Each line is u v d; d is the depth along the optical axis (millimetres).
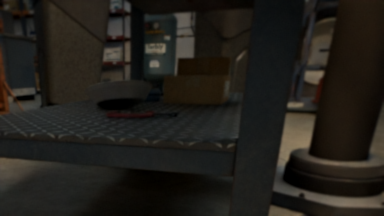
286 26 422
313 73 3607
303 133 2325
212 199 1130
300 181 1072
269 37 432
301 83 3326
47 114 892
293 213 1011
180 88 1132
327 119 1021
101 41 2923
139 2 1378
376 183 988
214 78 1081
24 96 5616
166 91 1152
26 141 620
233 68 2764
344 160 1022
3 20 4722
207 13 2752
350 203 955
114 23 6398
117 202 1113
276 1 416
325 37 3472
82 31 2835
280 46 432
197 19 2912
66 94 2993
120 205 1088
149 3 1400
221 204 1086
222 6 1477
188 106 1065
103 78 6860
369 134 994
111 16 6314
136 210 1047
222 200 1120
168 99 1159
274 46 434
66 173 1446
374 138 2128
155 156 548
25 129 651
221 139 533
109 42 6558
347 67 945
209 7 1497
